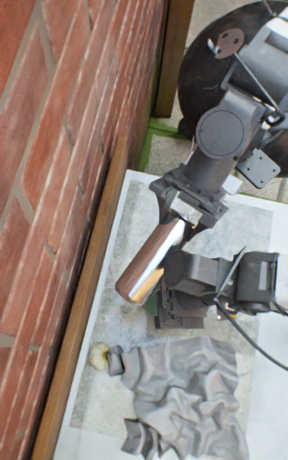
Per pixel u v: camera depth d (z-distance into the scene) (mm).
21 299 431
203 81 1024
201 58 1041
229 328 840
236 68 511
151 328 832
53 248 529
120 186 889
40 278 497
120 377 802
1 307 371
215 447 762
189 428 764
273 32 516
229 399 778
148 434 762
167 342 822
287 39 512
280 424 793
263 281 567
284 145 990
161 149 1879
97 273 814
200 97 1034
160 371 787
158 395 779
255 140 821
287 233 910
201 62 1037
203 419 749
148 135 1897
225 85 529
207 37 1058
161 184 573
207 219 546
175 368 804
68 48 408
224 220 909
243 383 809
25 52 306
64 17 368
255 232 904
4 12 255
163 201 605
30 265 436
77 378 800
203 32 1105
